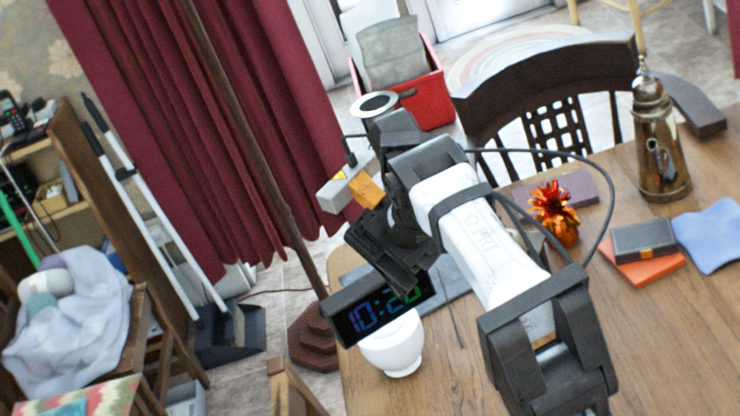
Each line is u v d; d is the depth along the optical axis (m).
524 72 1.828
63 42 2.517
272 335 2.802
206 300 3.048
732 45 2.684
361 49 3.332
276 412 1.225
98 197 2.580
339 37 4.138
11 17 2.453
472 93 1.768
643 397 1.165
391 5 3.526
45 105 2.530
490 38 4.068
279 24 2.436
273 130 2.669
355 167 1.022
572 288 0.695
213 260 2.829
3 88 2.567
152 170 2.600
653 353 1.223
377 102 3.367
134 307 2.378
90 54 2.376
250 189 2.662
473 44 4.075
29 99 2.598
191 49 2.491
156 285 2.823
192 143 2.594
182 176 2.698
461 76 3.831
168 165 2.640
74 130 2.562
